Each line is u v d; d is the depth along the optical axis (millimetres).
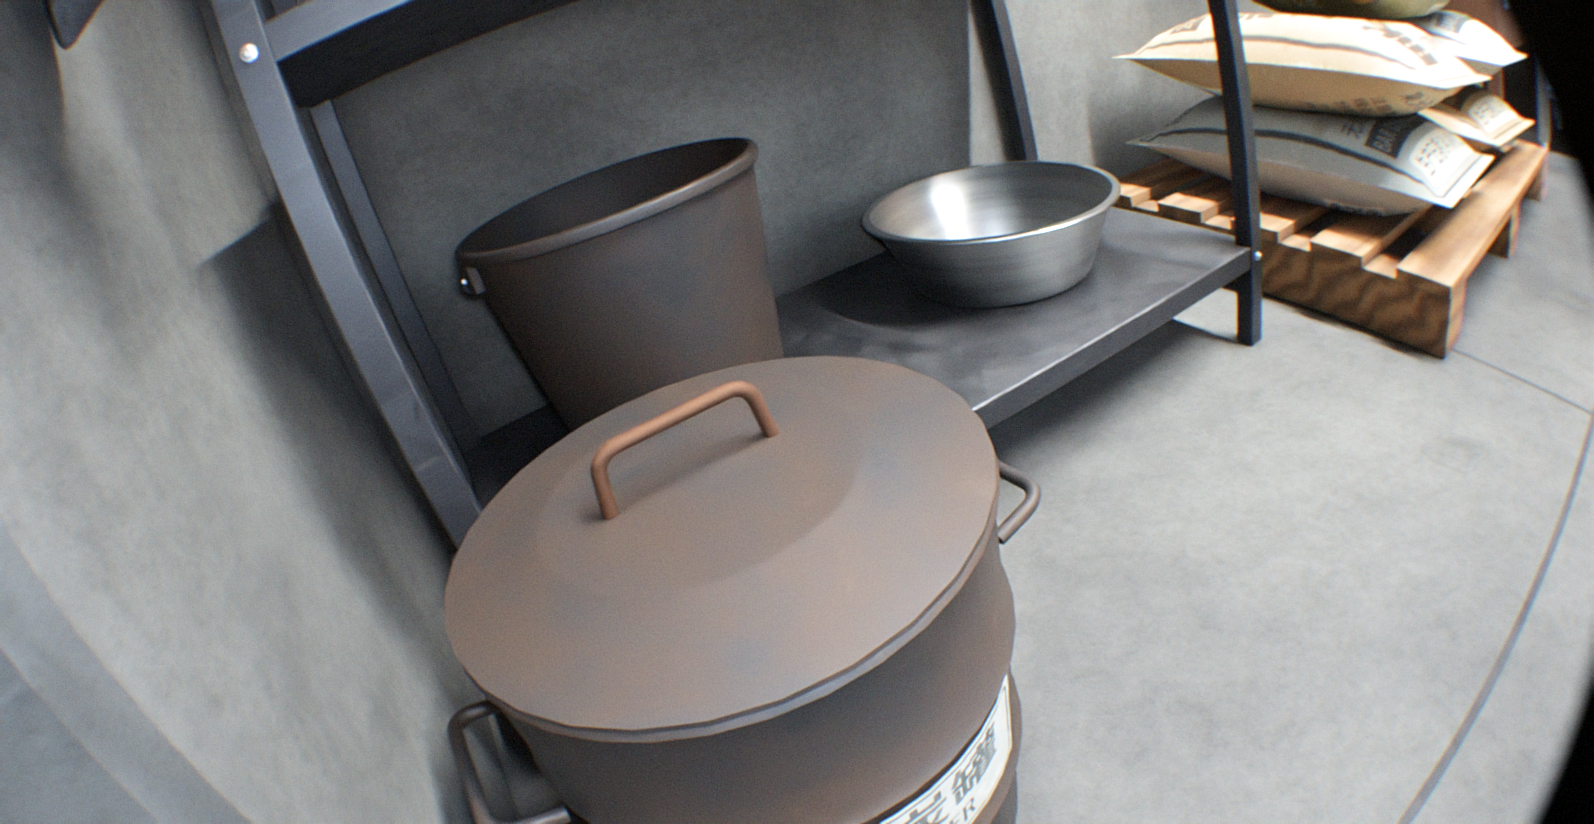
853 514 328
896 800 321
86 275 260
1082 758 509
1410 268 705
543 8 738
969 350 782
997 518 767
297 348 651
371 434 848
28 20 217
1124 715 526
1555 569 409
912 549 308
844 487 342
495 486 829
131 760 169
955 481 338
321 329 800
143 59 402
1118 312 761
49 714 141
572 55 839
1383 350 766
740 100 945
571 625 321
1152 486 728
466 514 525
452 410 903
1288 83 824
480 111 821
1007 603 397
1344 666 469
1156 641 572
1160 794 458
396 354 466
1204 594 592
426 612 706
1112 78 1178
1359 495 603
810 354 877
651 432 363
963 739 337
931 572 298
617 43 854
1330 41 727
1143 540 672
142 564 237
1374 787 376
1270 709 473
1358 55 692
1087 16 1109
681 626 302
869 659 277
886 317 905
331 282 431
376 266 803
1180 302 772
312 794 286
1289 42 788
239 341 479
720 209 612
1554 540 432
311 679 357
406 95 777
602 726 279
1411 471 594
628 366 643
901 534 315
